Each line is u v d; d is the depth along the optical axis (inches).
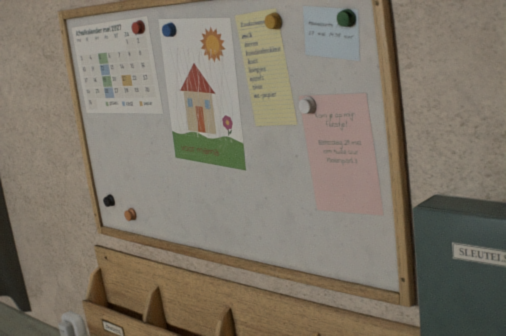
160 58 62.66
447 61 44.66
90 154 74.17
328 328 57.53
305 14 50.75
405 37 46.29
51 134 79.40
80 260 82.45
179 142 63.88
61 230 83.62
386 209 50.58
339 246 54.50
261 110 56.18
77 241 81.72
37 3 74.69
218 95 58.96
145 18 62.57
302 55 52.00
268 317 62.10
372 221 51.72
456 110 45.18
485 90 43.37
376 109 48.91
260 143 57.24
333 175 53.03
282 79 53.88
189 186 64.60
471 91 44.07
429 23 44.78
